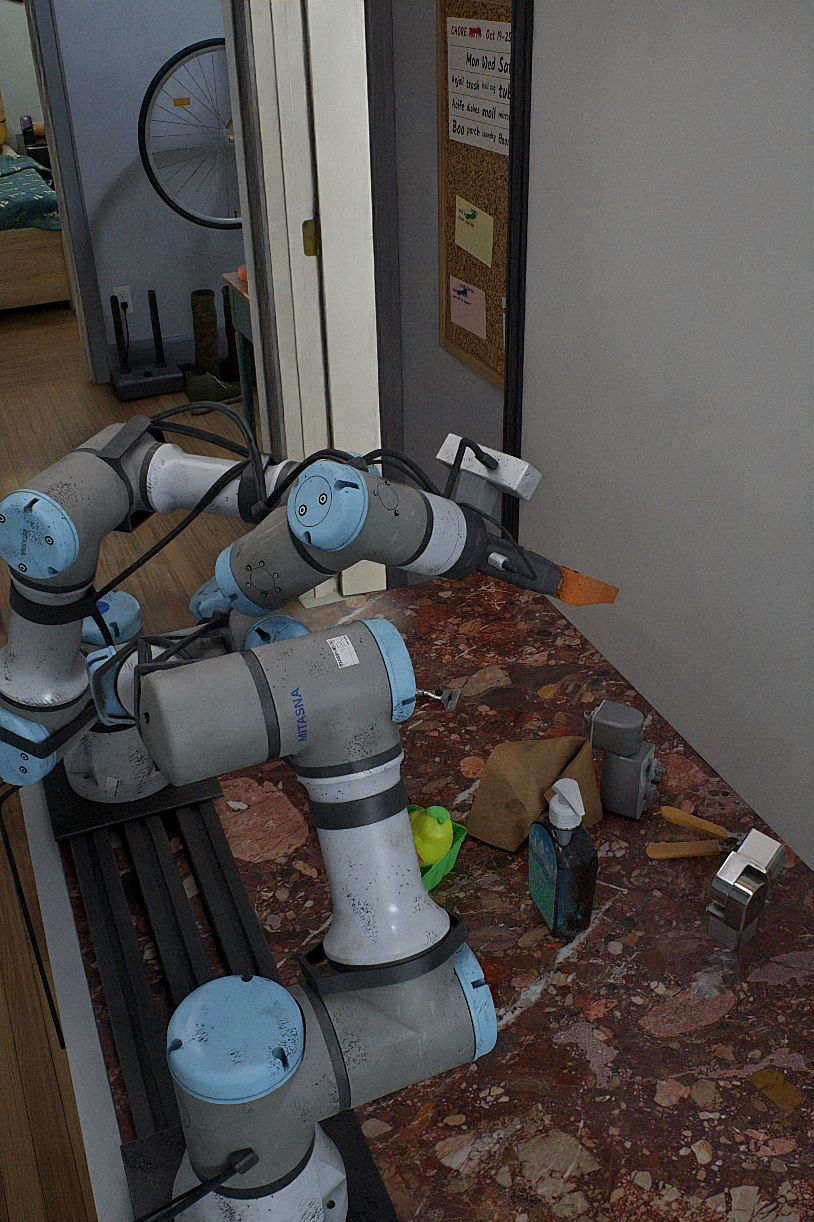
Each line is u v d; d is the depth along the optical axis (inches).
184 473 40.25
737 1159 37.21
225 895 45.74
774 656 47.18
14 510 37.20
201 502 39.86
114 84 173.15
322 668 30.07
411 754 54.91
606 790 50.79
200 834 48.71
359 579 132.67
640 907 46.45
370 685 30.36
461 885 47.71
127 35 170.69
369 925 31.10
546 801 49.31
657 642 55.77
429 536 35.08
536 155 56.49
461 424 80.80
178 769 28.98
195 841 47.96
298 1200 31.86
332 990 30.92
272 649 30.41
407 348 86.57
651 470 52.93
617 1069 40.16
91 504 38.59
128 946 43.29
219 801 52.42
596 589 38.71
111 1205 36.52
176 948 43.21
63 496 37.84
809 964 43.80
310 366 120.00
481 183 68.81
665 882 47.56
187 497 40.38
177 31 173.12
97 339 189.79
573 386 58.08
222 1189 31.20
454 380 80.18
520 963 44.21
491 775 49.42
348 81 105.58
